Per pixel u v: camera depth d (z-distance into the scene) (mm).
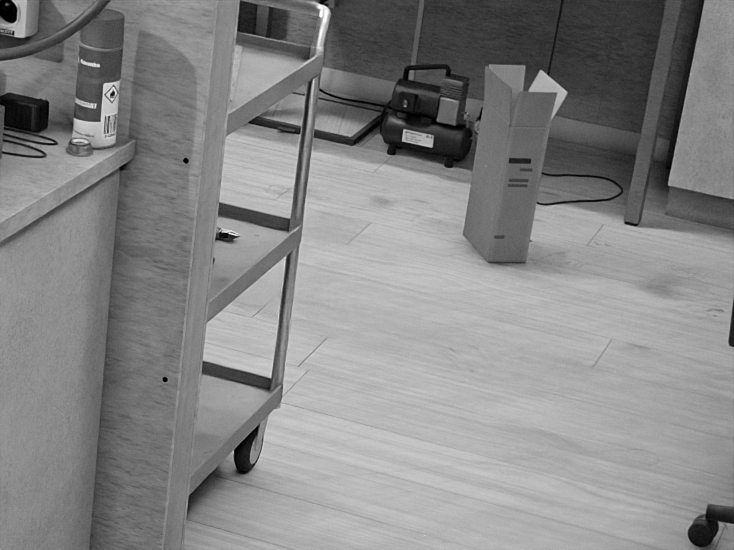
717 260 5400
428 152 5899
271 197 5514
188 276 3196
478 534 3937
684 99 5946
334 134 5986
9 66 3182
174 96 3091
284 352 4012
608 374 4671
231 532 3857
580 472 4214
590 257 5331
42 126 3113
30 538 3195
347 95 6410
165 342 3256
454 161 5928
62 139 3097
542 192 5756
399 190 5660
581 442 4340
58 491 3252
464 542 3904
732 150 5480
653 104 5429
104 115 3051
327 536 3876
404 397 4460
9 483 3066
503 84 5074
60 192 2922
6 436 3013
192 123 3096
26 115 3104
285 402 4383
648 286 5185
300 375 4512
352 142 5962
